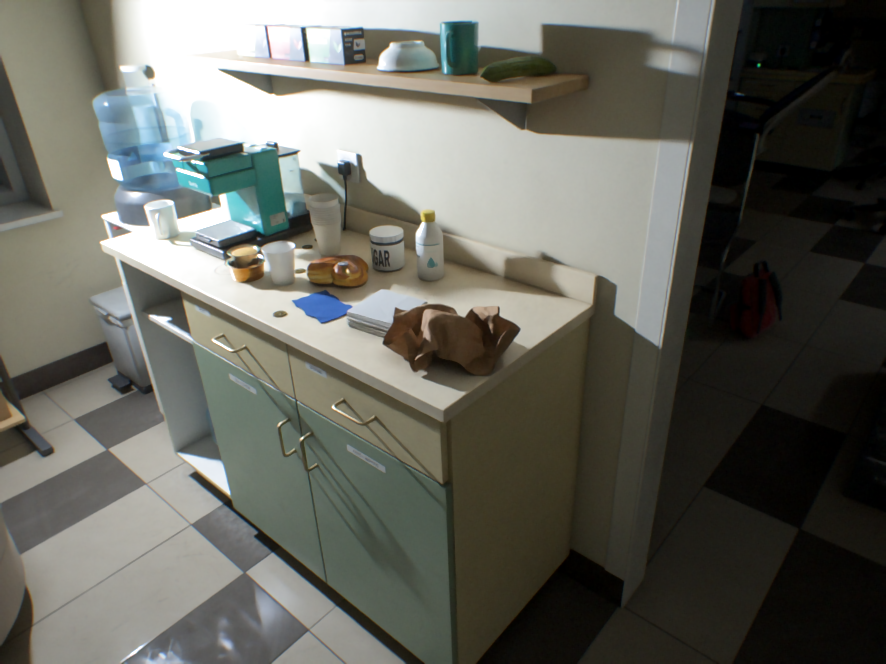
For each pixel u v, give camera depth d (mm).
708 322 3114
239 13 1903
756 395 2663
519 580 1619
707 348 3003
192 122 2313
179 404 2224
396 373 1216
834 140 5059
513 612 1651
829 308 3321
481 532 1378
